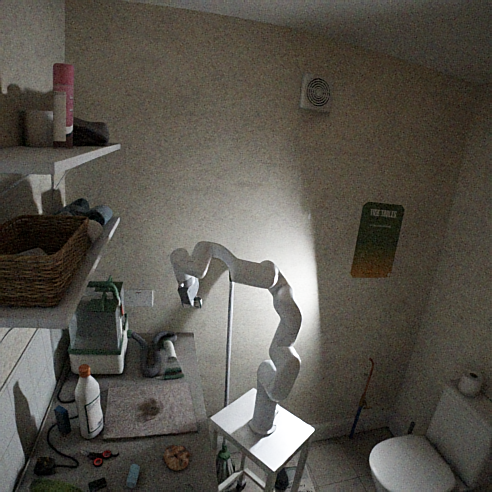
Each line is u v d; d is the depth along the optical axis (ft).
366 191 5.687
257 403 4.342
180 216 5.047
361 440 7.450
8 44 2.515
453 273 6.237
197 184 4.958
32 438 3.139
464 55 4.272
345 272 6.107
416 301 6.826
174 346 5.261
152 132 4.561
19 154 2.081
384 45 4.583
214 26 4.288
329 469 6.632
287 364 3.846
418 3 3.083
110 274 5.052
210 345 5.896
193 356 5.086
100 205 4.226
